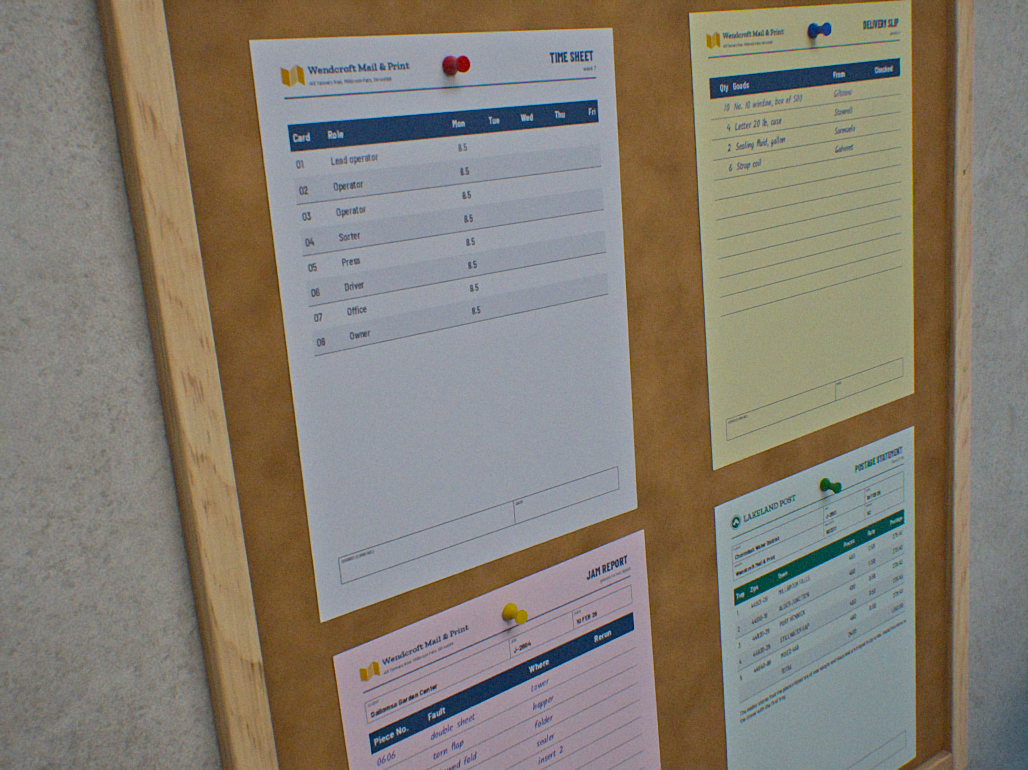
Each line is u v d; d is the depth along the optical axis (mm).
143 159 491
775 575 802
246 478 549
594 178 653
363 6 552
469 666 648
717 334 732
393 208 576
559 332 653
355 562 592
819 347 796
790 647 824
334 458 576
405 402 597
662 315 701
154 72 488
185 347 514
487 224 612
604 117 651
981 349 945
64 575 515
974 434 956
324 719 595
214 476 531
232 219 527
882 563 879
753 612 794
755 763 819
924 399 884
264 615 565
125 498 527
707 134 702
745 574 783
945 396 901
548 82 624
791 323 775
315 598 582
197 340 516
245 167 527
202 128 512
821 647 847
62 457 508
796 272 770
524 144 620
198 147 513
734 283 735
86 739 532
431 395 606
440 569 626
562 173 638
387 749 621
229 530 539
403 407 597
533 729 684
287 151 538
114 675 536
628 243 676
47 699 519
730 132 714
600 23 640
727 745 797
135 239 511
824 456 818
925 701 946
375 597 603
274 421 554
